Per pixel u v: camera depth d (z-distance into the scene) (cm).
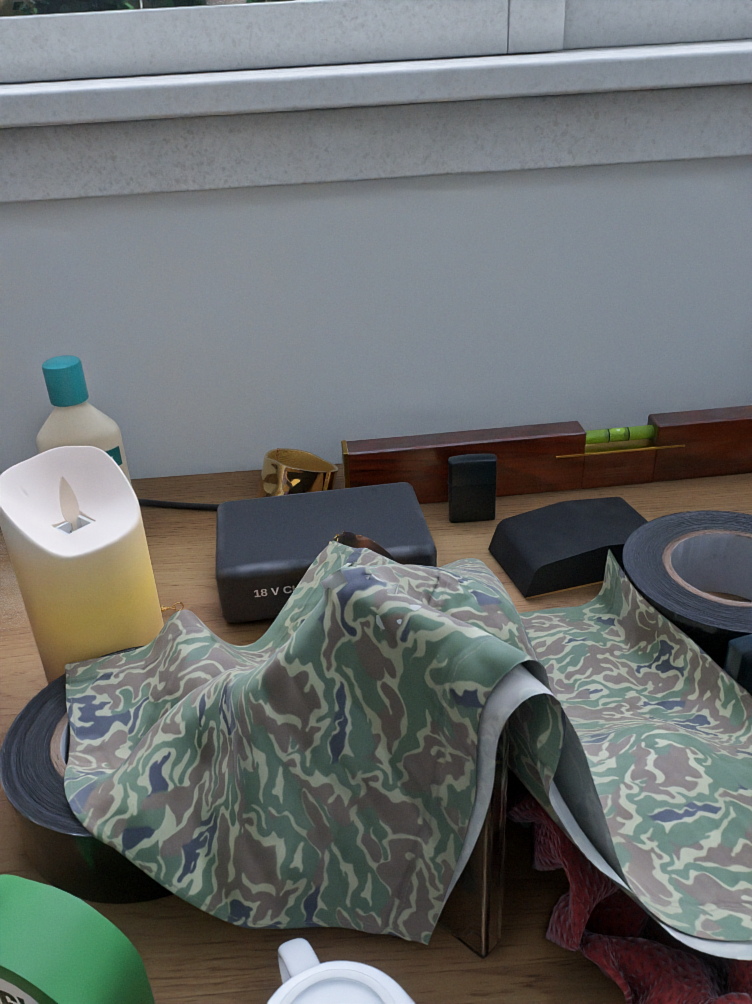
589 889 36.8
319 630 35.8
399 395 80.0
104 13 68.0
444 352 78.3
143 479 80.4
